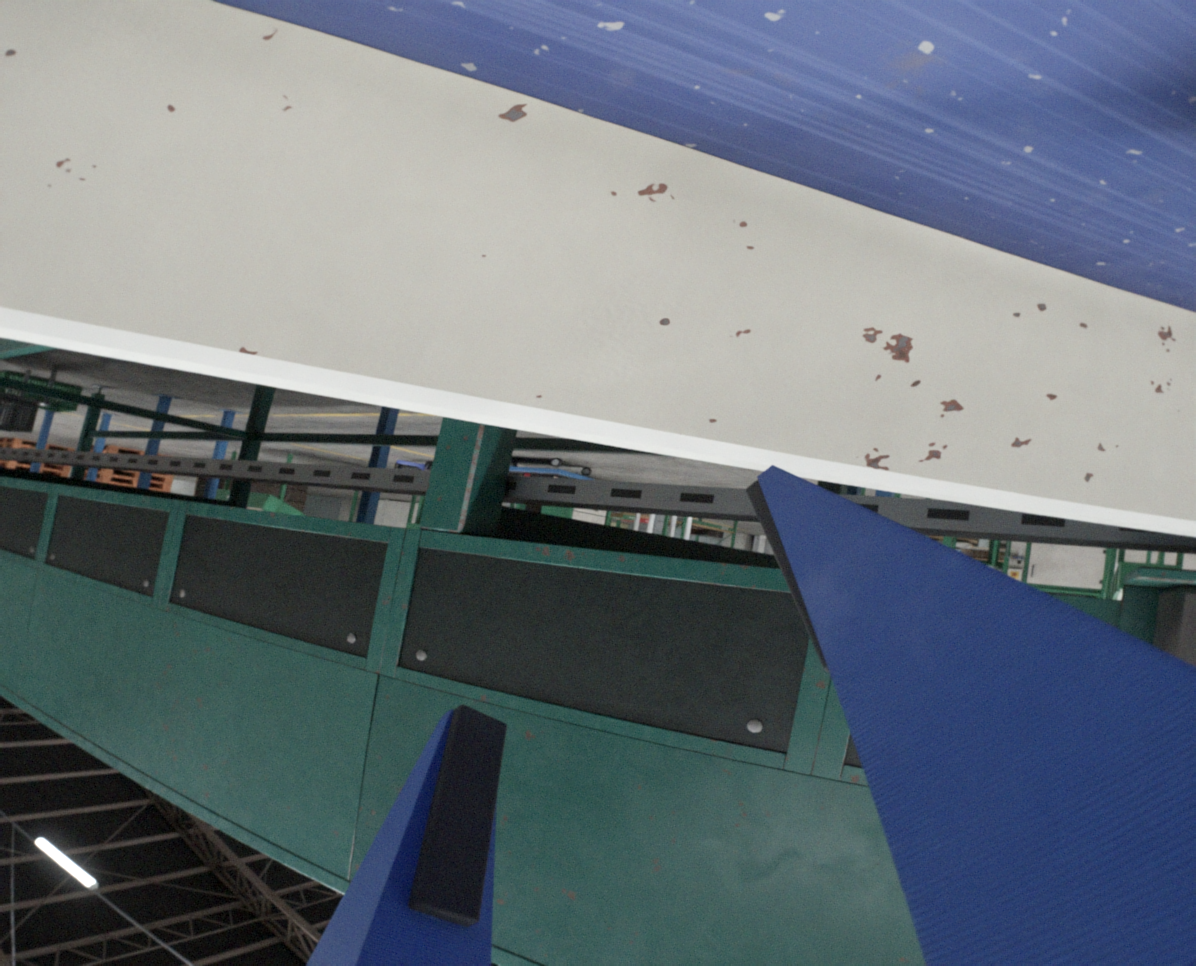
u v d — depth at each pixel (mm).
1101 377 329
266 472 1451
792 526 62
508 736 971
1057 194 247
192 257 210
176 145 198
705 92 220
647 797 865
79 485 3390
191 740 1292
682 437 289
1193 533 362
